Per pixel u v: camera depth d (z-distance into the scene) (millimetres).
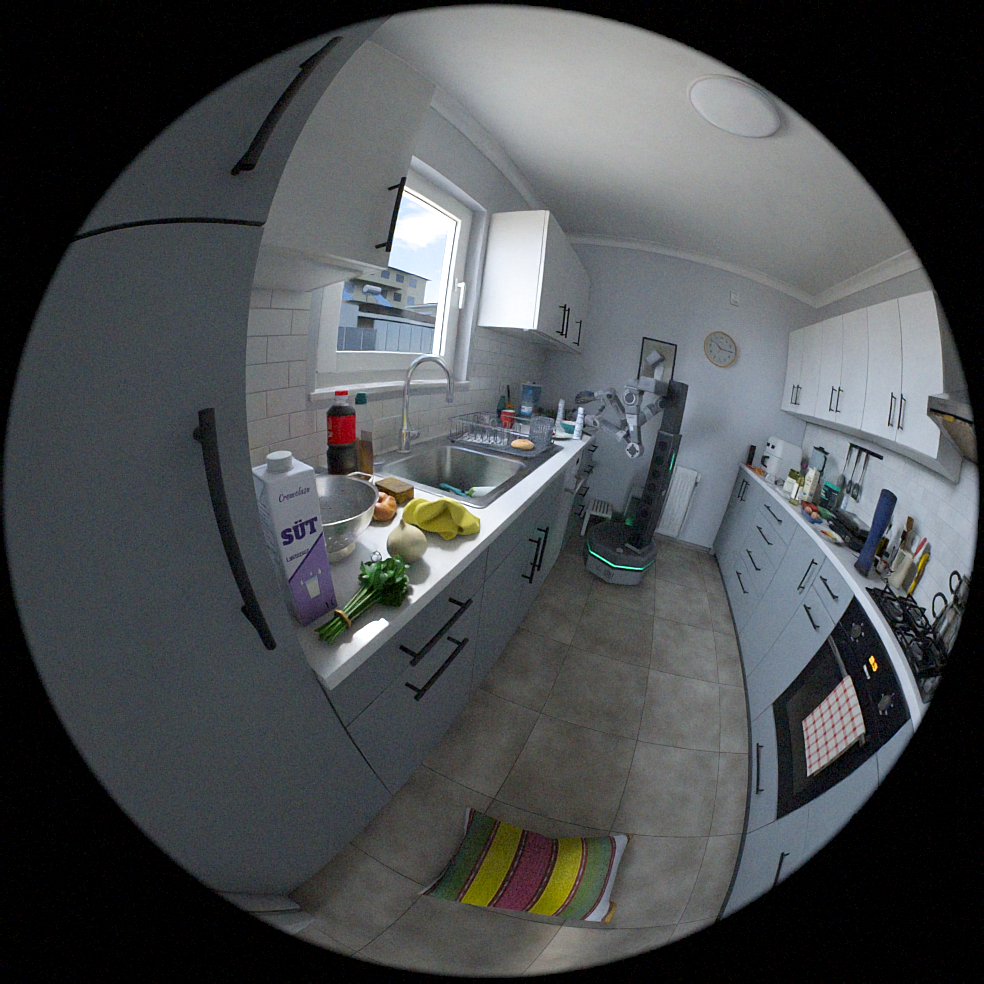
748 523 1703
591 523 2807
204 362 139
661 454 1694
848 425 828
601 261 2083
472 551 616
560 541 1956
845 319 688
